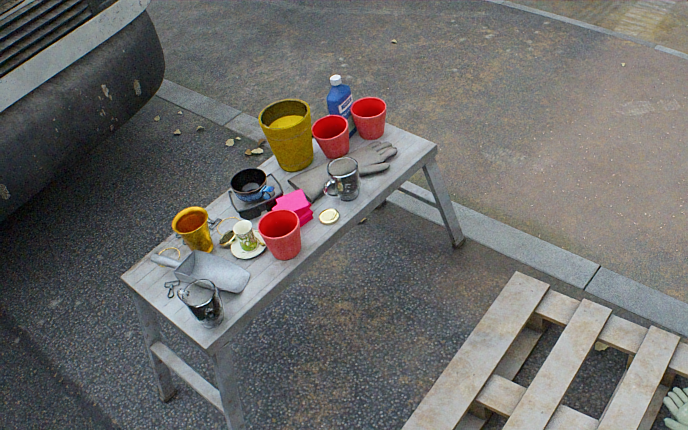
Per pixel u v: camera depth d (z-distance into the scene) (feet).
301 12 12.176
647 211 8.313
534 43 11.122
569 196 8.511
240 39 11.559
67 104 6.958
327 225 5.862
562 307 6.780
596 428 5.839
